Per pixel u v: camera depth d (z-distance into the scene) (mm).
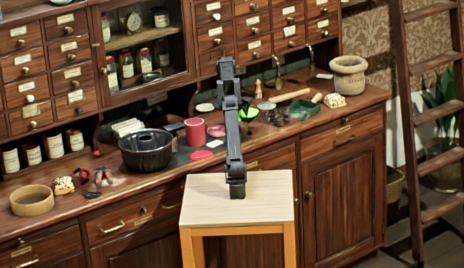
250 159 4022
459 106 4500
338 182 4371
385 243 4680
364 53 5018
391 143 5333
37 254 3543
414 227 4507
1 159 3819
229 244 4087
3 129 3666
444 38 5359
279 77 4326
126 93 3947
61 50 3721
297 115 4214
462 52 4478
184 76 4091
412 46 5223
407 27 5154
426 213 4545
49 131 3921
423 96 5248
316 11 4422
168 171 3805
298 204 4255
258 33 4259
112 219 3699
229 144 3580
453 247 4749
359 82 4352
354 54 4979
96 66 3832
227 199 3565
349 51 4954
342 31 4889
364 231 4569
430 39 5296
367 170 4464
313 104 4259
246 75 4568
